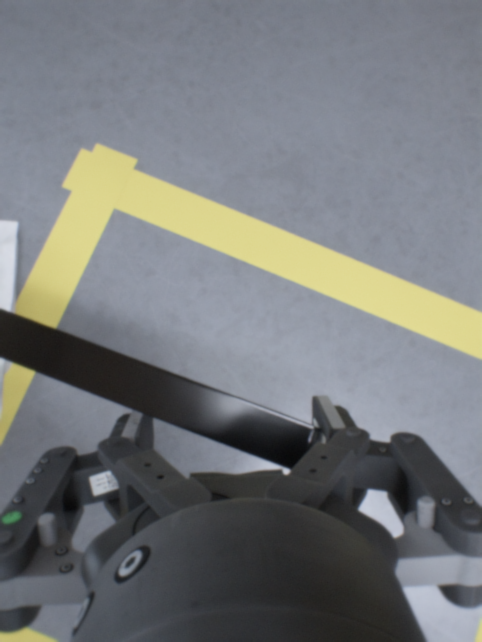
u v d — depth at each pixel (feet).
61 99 1.201
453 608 1.056
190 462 1.071
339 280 1.170
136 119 1.206
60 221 1.144
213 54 1.255
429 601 1.055
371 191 1.219
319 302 1.157
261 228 1.179
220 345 1.122
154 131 1.204
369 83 1.274
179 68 1.240
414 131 1.258
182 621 0.242
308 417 1.107
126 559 0.312
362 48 1.292
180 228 1.163
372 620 0.256
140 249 1.148
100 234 1.146
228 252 1.162
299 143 1.227
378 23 1.310
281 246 1.174
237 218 1.179
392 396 1.130
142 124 1.205
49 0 1.249
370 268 1.181
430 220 1.217
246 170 1.203
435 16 1.329
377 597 0.279
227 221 1.175
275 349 1.130
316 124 1.240
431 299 1.179
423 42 1.310
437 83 1.290
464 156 1.257
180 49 1.250
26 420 1.060
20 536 0.429
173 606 0.253
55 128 1.186
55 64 1.217
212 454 1.077
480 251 1.212
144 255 1.146
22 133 1.178
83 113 1.199
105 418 1.074
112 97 1.212
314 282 1.164
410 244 1.201
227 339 1.125
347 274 1.174
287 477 0.469
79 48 1.230
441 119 1.271
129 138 1.196
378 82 1.277
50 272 1.121
